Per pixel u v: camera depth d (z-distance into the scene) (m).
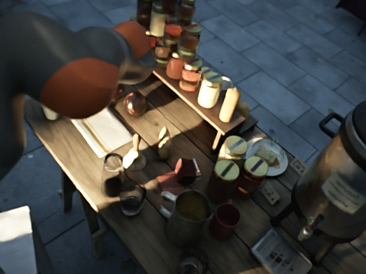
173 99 1.460
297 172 1.317
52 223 1.818
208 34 3.386
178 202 1.002
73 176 1.118
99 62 0.588
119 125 1.296
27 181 1.953
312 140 2.644
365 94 3.211
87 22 3.123
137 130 1.304
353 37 3.950
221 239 1.066
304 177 0.999
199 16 3.589
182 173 1.143
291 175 1.302
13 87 0.547
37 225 1.797
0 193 1.874
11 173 1.967
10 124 0.551
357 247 1.145
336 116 0.931
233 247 1.060
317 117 2.844
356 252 1.132
